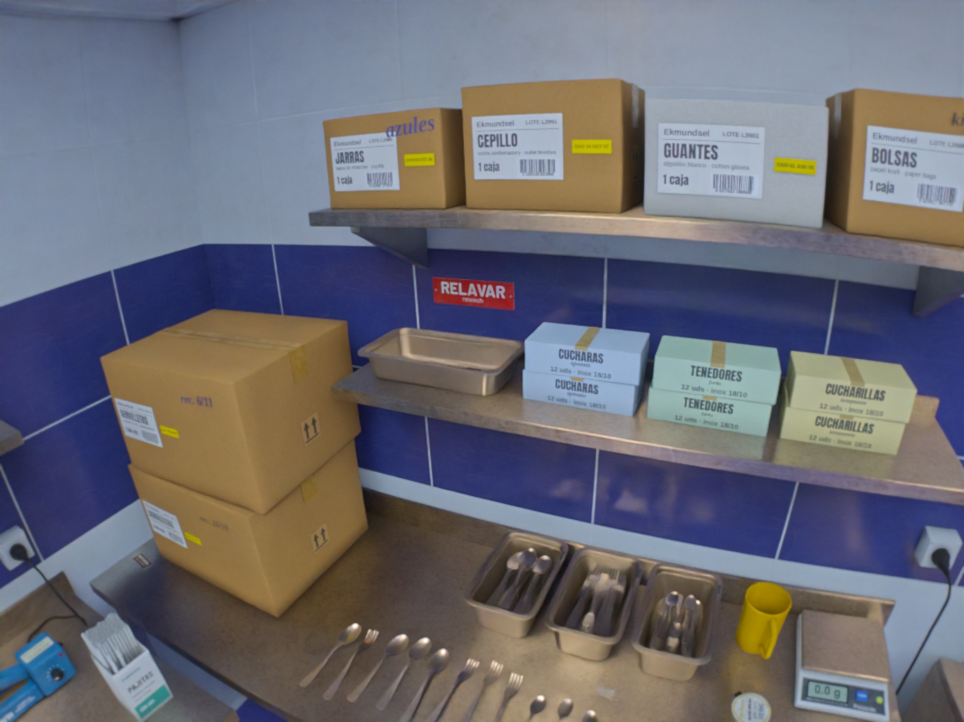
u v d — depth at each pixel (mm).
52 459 1224
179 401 1085
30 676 921
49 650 949
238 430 1036
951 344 843
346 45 1175
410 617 1214
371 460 1600
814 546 1101
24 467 1152
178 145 1458
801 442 854
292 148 1340
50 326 1192
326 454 1292
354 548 1446
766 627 987
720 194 738
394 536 1489
